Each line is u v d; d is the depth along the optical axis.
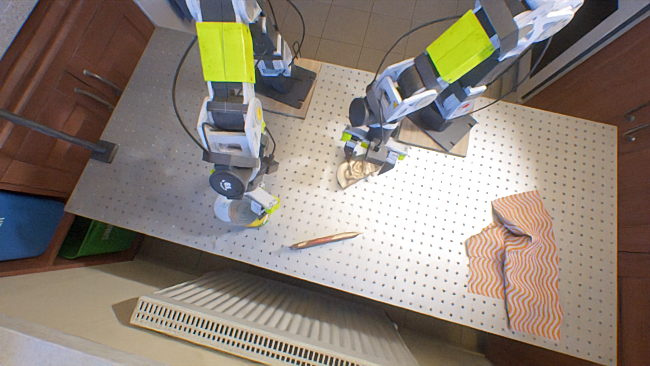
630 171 0.730
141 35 1.012
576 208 0.630
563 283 0.590
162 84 0.728
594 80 0.919
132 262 1.222
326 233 0.624
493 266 0.599
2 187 0.706
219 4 0.319
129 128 0.697
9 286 0.717
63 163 0.844
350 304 1.118
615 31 0.873
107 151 0.669
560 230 0.618
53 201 0.880
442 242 0.615
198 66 0.740
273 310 0.808
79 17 0.787
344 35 1.660
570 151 0.664
